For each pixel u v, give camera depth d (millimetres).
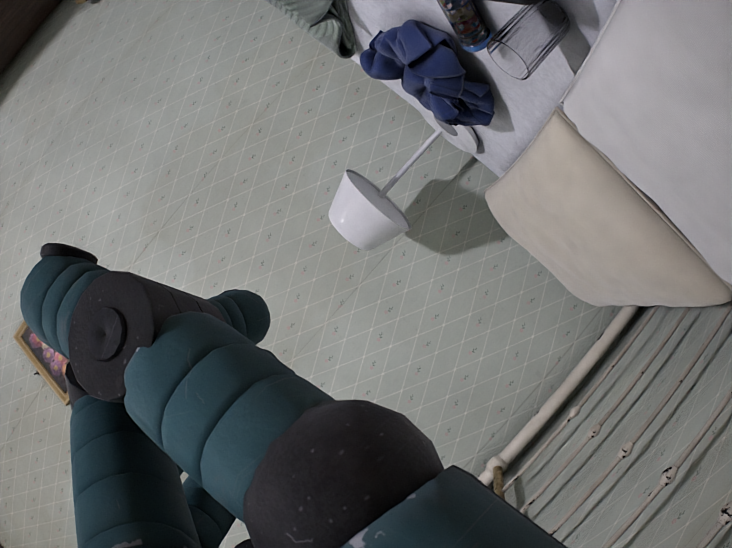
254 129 1531
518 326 1418
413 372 1432
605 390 1222
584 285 1055
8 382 1539
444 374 1425
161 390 59
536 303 1419
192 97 1560
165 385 59
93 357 65
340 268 1474
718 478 599
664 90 401
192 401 57
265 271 1491
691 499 621
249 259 1498
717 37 297
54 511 1487
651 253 740
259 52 1554
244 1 1577
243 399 57
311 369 1457
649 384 1026
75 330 68
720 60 312
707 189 451
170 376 59
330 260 1478
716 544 503
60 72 1622
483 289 1435
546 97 840
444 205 1464
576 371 1326
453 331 1433
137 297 64
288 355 1465
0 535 1498
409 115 1495
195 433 56
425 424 1417
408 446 52
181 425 57
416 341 1439
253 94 1542
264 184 1513
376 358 1444
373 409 56
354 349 1451
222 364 60
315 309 1470
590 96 531
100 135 1580
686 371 815
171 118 1560
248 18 1569
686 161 445
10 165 1608
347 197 1210
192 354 61
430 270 1452
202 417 56
